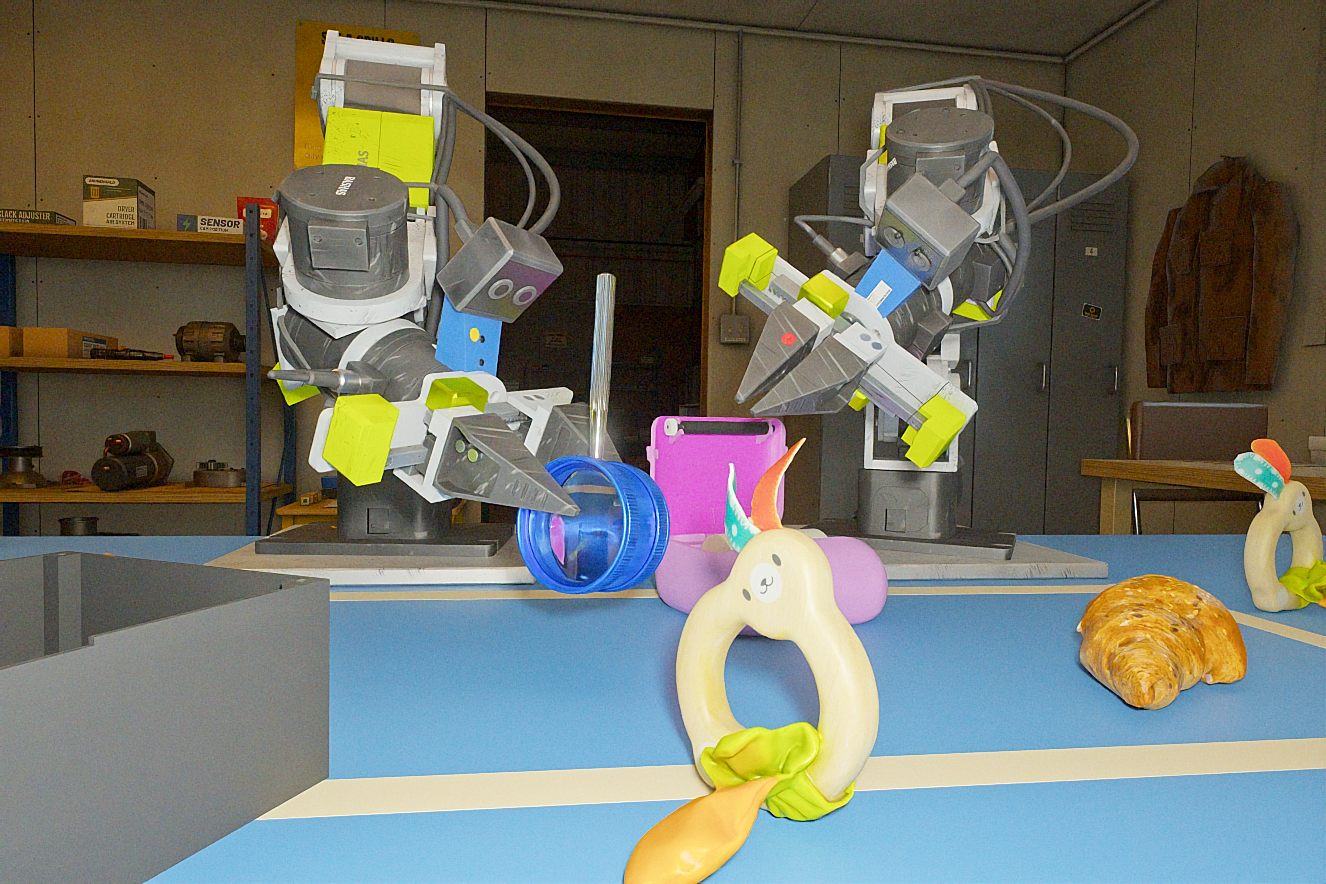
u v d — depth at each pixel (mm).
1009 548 645
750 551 247
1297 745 307
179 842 213
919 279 418
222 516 3072
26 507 2965
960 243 379
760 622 244
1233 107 2684
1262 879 215
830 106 3373
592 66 3213
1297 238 2429
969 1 3070
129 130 2963
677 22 3228
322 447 332
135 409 3008
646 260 11406
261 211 2917
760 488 258
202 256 2854
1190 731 320
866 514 713
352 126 516
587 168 11220
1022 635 462
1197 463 1948
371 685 356
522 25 3163
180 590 282
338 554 607
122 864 198
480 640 430
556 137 10630
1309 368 2411
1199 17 2825
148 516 3032
